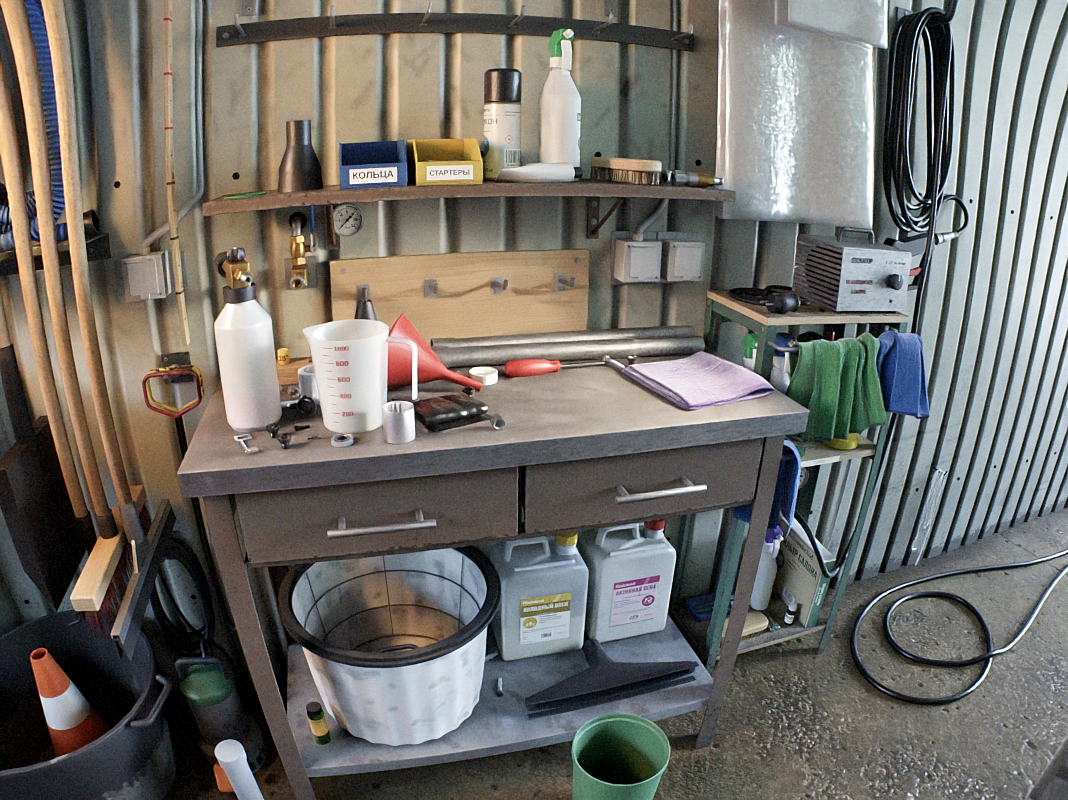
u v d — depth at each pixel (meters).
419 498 0.940
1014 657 1.518
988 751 1.240
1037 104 1.464
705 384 1.107
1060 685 1.402
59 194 0.856
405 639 1.472
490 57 1.117
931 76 1.305
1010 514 2.117
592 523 1.033
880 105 1.348
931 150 1.383
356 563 1.387
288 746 1.077
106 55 0.926
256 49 1.010
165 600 1.364
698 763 1.339
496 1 1.076
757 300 1.291
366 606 1.429
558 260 1.283
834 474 1.734
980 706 1.373
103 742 0.959
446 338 1.234
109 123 0.976
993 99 1.415
